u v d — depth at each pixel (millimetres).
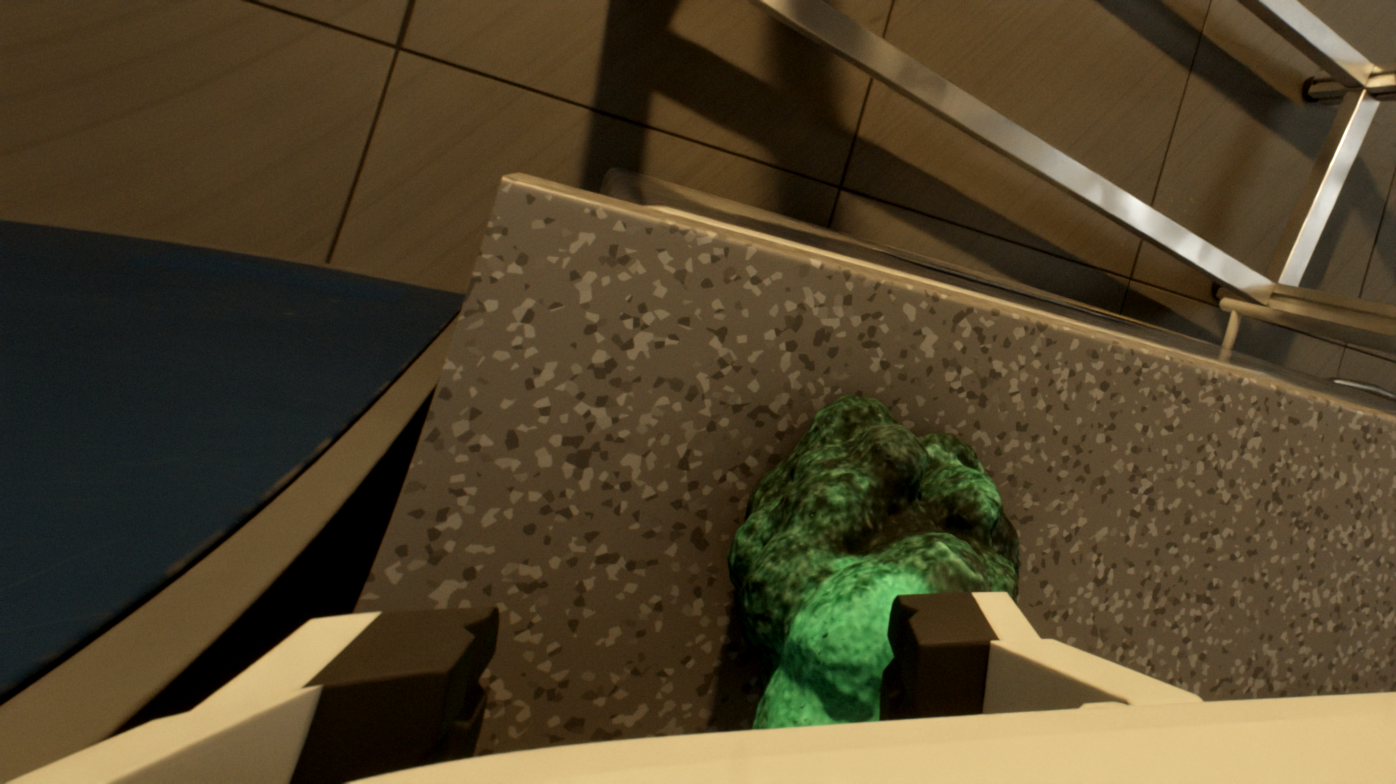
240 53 866
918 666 99
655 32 1006
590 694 197
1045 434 240
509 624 188
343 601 516
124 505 364
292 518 368
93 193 846
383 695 83
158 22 848
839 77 1100
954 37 1160
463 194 943
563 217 184
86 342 530
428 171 928
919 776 58
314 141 889
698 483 202
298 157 886
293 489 392
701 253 197
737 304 201
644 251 192
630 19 994
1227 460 269
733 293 200
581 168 988
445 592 183
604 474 193
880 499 177
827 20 951
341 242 905
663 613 201
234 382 502
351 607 563
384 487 497
